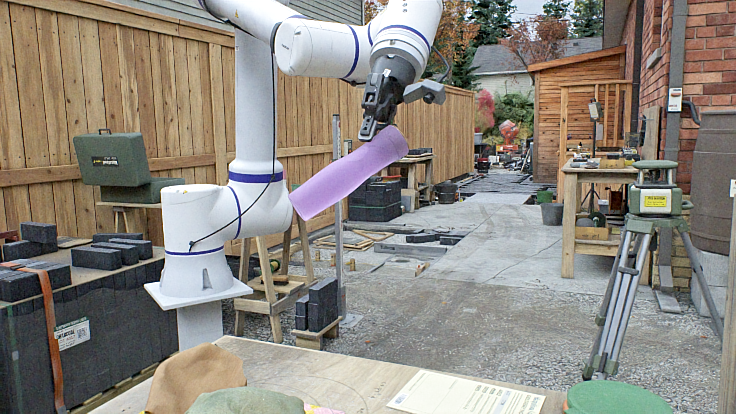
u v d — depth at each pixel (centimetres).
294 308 362.1
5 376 188.6
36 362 197.1
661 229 377.2
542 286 398.9
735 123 310.6
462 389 88.1
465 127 1281.8
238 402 64.1
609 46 1479.9
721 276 325.2
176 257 142.6
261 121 148.7
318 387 90.2
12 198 295.3
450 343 297.8
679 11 355.4
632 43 799.3
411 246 538.2
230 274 150.9
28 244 256.4
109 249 235.8
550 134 1083.5
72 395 211.2
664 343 292.5
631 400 66.1
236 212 147.9
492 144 2151.9
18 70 295.7
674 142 366.8
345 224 675.8
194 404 67.4
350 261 489.4
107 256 230.2
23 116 299.2
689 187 372.0
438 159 1077.0
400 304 364.7
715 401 231.2
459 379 91.6
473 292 387.9
